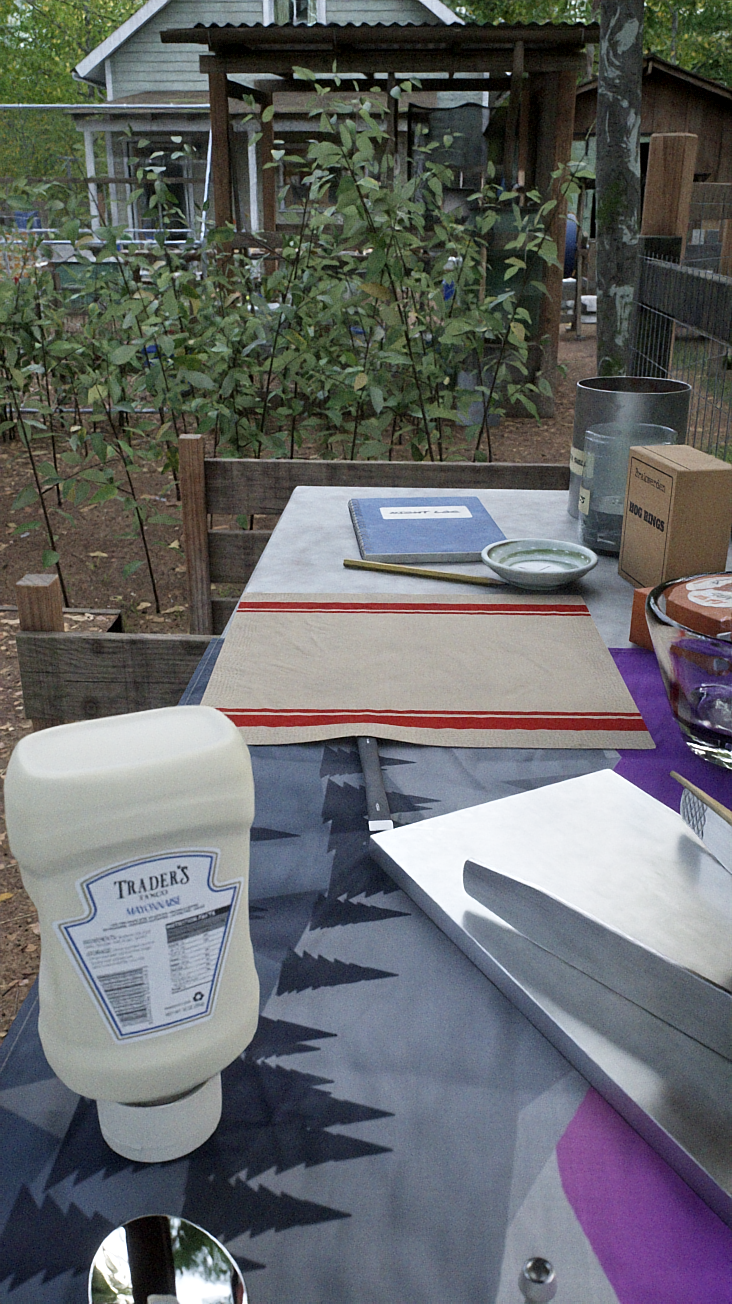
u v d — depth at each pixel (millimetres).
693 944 445
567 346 9725
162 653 1411
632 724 660
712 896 476
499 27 5541
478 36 5466
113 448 3634
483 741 639
